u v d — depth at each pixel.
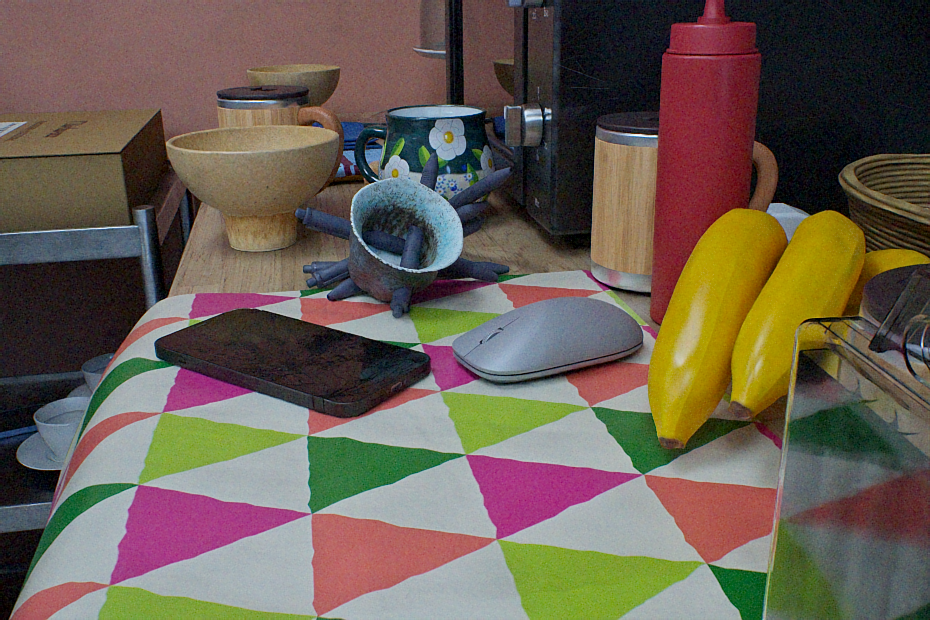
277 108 0.764
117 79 1.403
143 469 0.383
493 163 0.763
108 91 1.406
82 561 0.326
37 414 1.225
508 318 0.484
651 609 0.297
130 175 1.069
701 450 0.397
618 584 0.307
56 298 1.495
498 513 0.353
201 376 0.479
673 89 0.496
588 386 0.461
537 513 0.352
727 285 0.395
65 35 1.369
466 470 0.384
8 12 1.344
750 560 0.319
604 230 0.597
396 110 0.778
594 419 0.427
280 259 0.687
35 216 1.026
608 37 0.633
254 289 0.620
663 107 0.508
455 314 0.565
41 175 1.013
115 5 1.368
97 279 1.497
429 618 0.291
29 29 1.357
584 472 0.381
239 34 1.415
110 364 0.537
